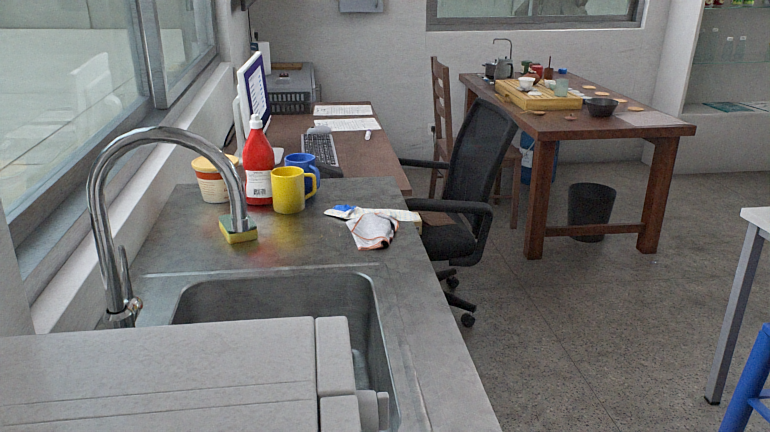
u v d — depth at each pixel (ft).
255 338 1.760
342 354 1.701
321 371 1.631
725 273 10.212
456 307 9.166
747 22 14.689
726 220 12.260
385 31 13.800
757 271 10.286
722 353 6.954
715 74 15.104
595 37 14.439
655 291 9.646
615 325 8.748
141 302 3.218
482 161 8.238
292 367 1.636
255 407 1.492
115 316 2.943
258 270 3.923
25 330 2.563
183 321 3.645
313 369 1.634
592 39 14.449
